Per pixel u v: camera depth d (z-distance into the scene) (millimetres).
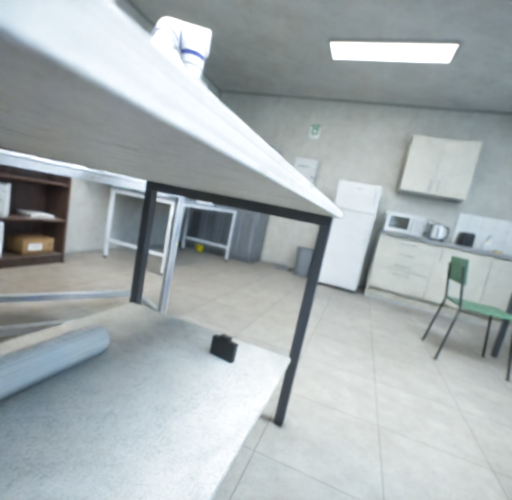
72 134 233
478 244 4128
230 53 3830
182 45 1626
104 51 94
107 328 1145
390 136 4384
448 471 1187
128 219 3916
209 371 999
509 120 3908
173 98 128
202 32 1608
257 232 4762
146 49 108
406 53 3031
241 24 3169
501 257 3548
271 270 4572
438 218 4268
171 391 858
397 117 4333
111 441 652
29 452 590
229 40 3528
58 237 2822
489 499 1091
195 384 914
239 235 4763
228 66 4208
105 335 947
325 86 4217
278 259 5101
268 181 293
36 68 91
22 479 537
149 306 1895
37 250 2634
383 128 4405
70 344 840
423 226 4339
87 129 192
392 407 1554
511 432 1548
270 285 3627
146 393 828
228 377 987
